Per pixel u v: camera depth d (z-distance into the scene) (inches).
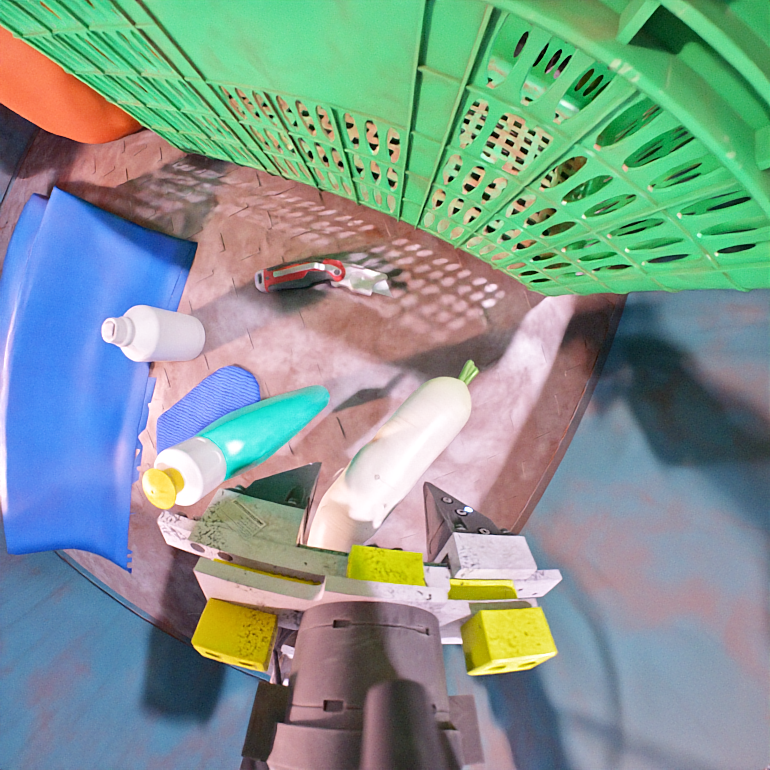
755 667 2.51
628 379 10.88
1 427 8.66
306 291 12.76
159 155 11.88
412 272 12.70
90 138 9.79
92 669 9.43
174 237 12.30
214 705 11.60
